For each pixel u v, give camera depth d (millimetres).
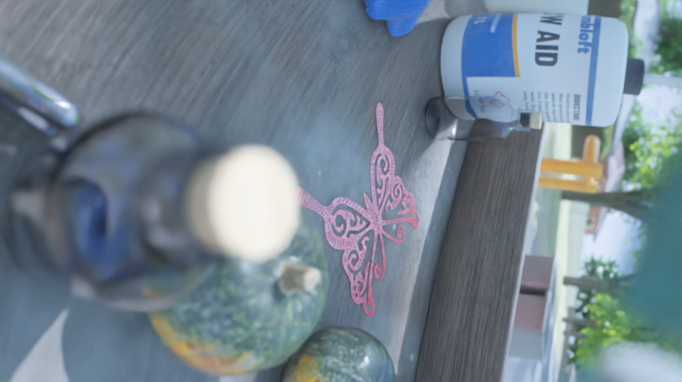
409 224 279
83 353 62
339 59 153
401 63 212
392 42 194
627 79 274
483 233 354
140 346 83
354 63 166
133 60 57
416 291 313
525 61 251
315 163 159
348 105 173
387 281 259
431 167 300
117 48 50
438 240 346
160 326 74
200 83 84
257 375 142
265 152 126
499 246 350
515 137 374
